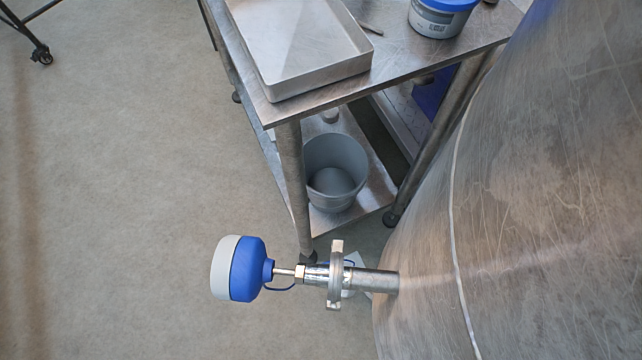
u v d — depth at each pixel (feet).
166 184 4.469
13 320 3.696
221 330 3.675
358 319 3.742
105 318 3.716
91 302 3.790
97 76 5.317
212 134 4.839
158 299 3.812
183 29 5.828
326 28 1.576
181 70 5.394
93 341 3.612
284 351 3.590
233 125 4.915
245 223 4.234
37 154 4.656
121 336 3.637
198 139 4.798
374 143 4.802
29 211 4.275
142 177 4.512
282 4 1.650
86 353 3.559
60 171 4.540
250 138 4.816
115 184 4.460
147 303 3.792
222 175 4.539
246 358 3.556
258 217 4.273
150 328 3.676
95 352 3.565
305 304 3.807
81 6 6.073
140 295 3.829
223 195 4.406
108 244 4.092
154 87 5.226
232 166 4.604
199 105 5.076
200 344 3.610
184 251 4.064
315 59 1.484
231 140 4.796
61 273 3.930
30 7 6.047
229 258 1.282
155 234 4.156
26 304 3.772
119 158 4.641
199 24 5.890
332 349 3.604
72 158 4.633
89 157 4.643
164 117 4.967
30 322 3.689
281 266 3.996
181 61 5.483
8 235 4.130
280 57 1.487
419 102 4.088
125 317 3.723
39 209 4.288
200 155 4.678
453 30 1.521
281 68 1.457
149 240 4.121
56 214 4.260
